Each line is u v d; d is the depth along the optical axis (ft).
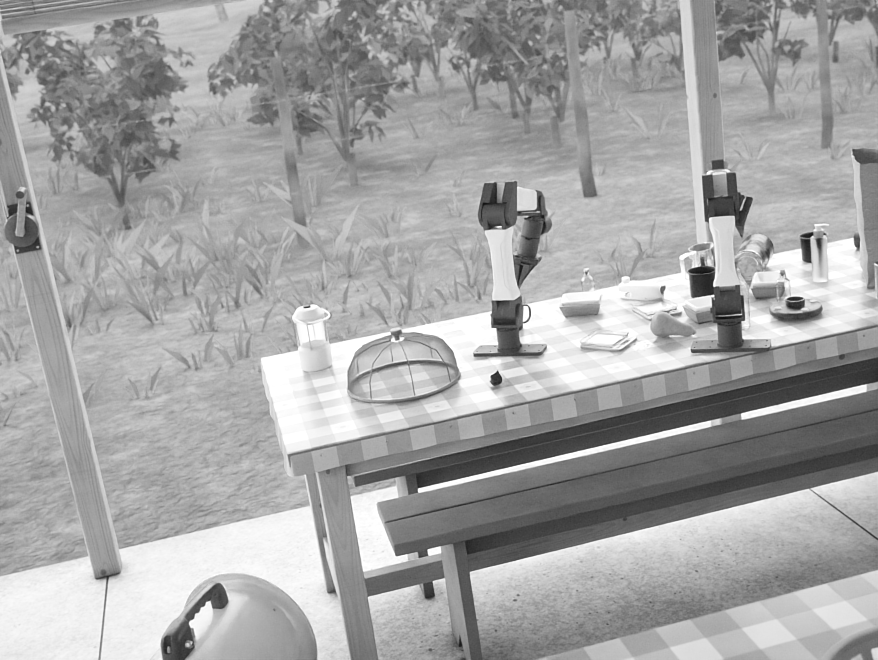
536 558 11.871
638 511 10.345
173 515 14.366
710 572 11.141
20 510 15.187
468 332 11.240
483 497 10.060
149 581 12.568
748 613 5.967
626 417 11.411
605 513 10.275
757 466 10.030
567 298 11.437
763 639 5.731
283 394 10.251
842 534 11.479
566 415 9.366
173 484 15.307
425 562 10.845
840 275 11.331
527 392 9.458
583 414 9.398
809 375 11.792
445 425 9.163
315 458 8.974
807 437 10.311
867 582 6.089
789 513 12.036
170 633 8.506
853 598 5.965
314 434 9.223
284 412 9.805
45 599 12.504
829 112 31.008
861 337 9.843
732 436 10.553
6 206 11.501
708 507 11.383
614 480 10.022
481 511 9.807
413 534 9.577
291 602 9.411
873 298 10.521
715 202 9.971
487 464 11.626
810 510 12.035
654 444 10.623
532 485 10.153
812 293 10.910
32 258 11.783
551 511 9.692
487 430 9.241
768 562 11.169
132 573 12.804
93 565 12.739
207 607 9.235
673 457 10.300
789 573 10.928
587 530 11.132
